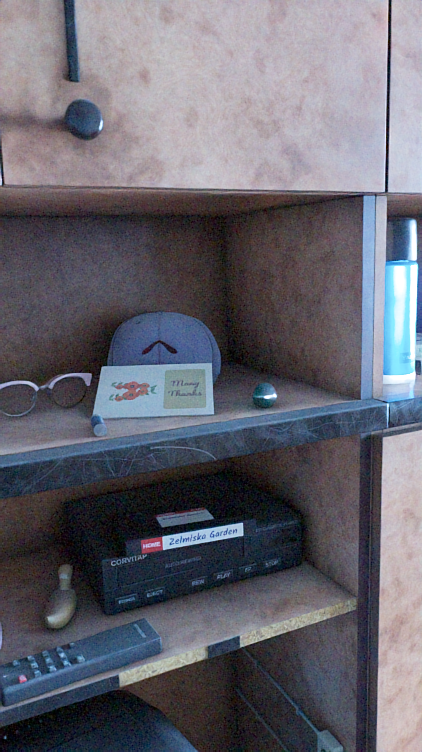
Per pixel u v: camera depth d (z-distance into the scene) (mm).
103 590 848
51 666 720
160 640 773
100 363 1064
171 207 894
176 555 886
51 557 1037
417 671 934
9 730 885
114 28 605
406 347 918
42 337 1015
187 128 652
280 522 949
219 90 661
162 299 1095
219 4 647
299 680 1061
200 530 873
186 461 694
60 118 596
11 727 903
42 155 594
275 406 810
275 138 698
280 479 1045
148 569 871
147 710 893
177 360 910
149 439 680
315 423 763
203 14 641
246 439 724
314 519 966
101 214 991
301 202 876
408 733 946
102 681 732
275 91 689
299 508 1001
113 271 1049
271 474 1071
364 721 930
